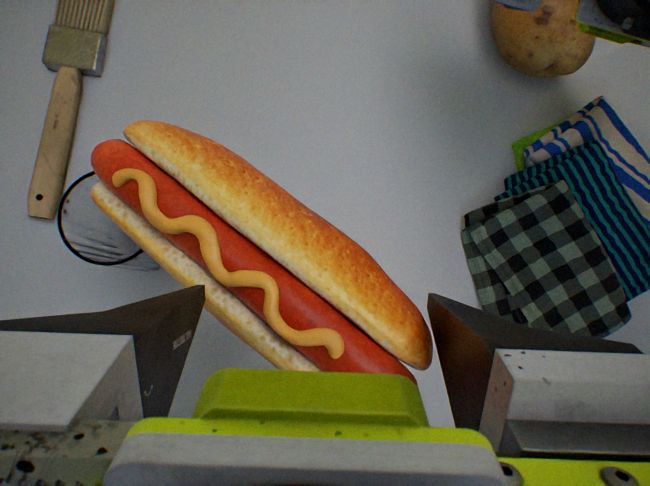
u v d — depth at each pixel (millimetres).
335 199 414
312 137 419
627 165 423
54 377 87
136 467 57
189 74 416
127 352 99
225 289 166
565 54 394
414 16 443
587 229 398
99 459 71
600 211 406
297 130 418
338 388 68
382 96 430
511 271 411
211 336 389
